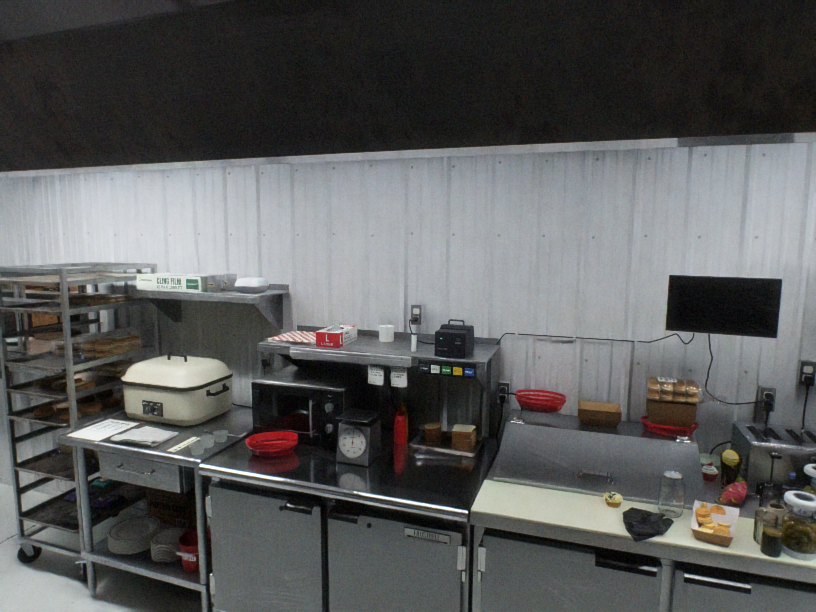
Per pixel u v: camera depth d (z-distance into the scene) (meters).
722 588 1.768
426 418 2.977
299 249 3.116
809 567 1.682
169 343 3.491
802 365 2.322
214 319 3.370
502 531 2.088
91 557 2.838
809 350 2.348
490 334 2.804
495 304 2.781
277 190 3.114
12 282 2.882
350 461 2.438
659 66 0.506
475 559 2.139
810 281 2.317
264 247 3.191
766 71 0.483
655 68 0.508
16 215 3.838
